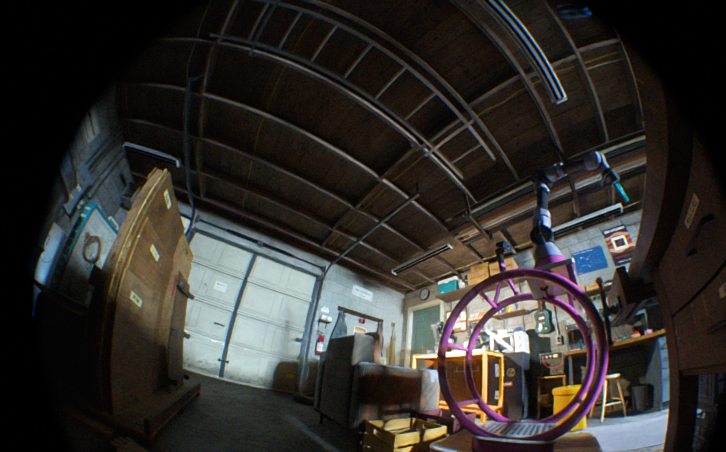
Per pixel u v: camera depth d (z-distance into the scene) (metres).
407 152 1.671
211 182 1.977
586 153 0.952
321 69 0.790
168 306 0.937
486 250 3.205
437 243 3.231
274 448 0.819
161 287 0.773
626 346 1.176
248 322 2.614
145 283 0.570
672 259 0.153
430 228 2.909
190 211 2.161
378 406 1.157
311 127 1.504
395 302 4.708
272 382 2.633
